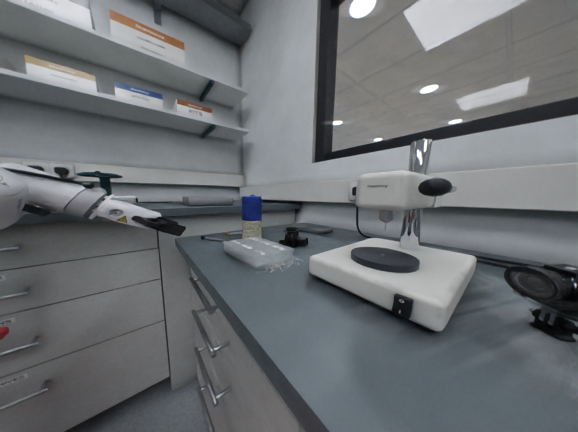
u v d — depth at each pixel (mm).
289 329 176
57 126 809
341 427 102
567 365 139
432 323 163
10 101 728
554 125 340
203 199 672
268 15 977
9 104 728
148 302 574
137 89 821
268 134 1064
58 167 769
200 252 411
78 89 683
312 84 780
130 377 569
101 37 704
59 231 442
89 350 502
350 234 605
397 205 209
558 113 346
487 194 380
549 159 346
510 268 182
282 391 135
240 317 193
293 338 165
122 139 944
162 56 844
